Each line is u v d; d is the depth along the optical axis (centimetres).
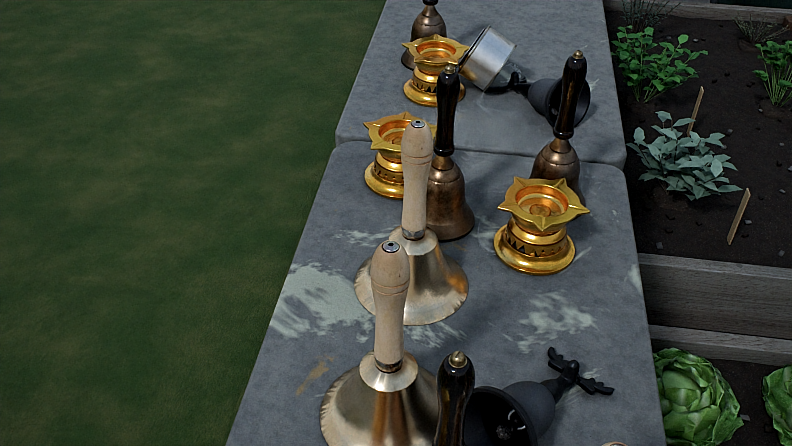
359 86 119.2
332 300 82.6
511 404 62.7
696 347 127.9
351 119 111.6
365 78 121.2
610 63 127.0
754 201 164.1
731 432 111.1
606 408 72.2
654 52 218.6
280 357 76.3
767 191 167.1
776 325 147.7
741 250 151.8
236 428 69.6
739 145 181.1
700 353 128.7
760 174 172.2
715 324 149.8
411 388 65.8
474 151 107.1
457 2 145.1
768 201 164.3
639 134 160.9
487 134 109.2
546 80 110.4
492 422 69.0
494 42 112.6
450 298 82.0
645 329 80.3
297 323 79.9
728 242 152.5
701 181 150.4
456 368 49.4
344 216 93.9
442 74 80.4
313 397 72.5
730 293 144.0
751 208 162.5
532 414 64.6
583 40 133.5
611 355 77.4
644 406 72.5
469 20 138.9
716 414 111.3
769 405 115.2
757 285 141.9
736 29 232.3
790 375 121.7
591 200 97.5
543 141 108.1
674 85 186.6
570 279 86.0
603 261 88.5
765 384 120.7
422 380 68.1
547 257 86.1
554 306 82.6
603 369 75.9
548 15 141.4
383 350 63.6
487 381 74.5
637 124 187.9
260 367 75.2
